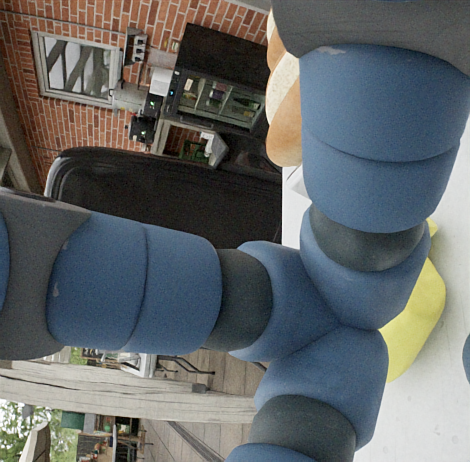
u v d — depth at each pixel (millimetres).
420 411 120
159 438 5324
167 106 2437
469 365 69
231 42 2350
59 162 657
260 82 2288
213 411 1161
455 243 122
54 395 1001
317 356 62
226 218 855
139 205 760
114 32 2371
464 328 111
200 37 2264
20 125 3366
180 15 2268
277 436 51
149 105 2701
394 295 59
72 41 2503
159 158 757
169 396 1130
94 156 681
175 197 785
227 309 55
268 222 889
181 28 2377
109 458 5506
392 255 50
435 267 130
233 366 2546
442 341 119
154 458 5554
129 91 2633
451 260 123
